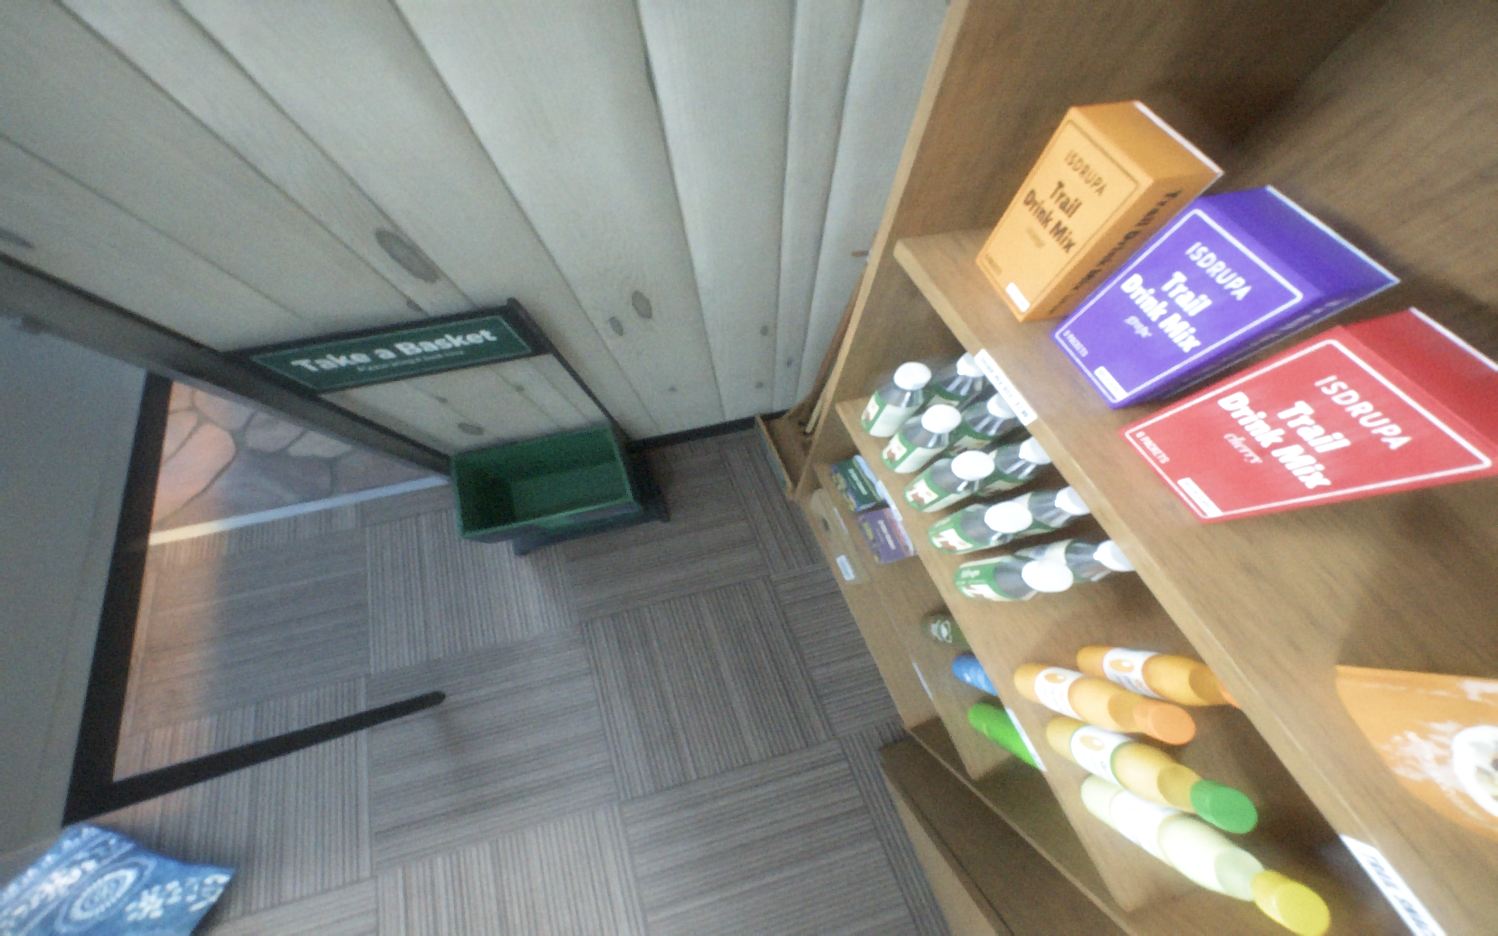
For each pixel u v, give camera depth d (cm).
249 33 39.7
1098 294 29.3
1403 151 30.3
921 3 49.8
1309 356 20.0
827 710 120.6
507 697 120.9
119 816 108.7
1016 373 32.6
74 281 56.1
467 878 104.6
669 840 108.1
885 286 44.9
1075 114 25.7
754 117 57.2
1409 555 27.1
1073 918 52.7
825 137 62.1
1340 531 27.7
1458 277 30.2
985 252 36.1
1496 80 26.4
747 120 57.3
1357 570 26.6
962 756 79.2
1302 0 27.4
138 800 61.1
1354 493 20.5
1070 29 25.7
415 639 126.9
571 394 109.2
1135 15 25.8
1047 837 59.1
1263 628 25.1
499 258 67.8
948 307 35.8
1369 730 22.7
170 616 128.7
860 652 127.1
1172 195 24.3
